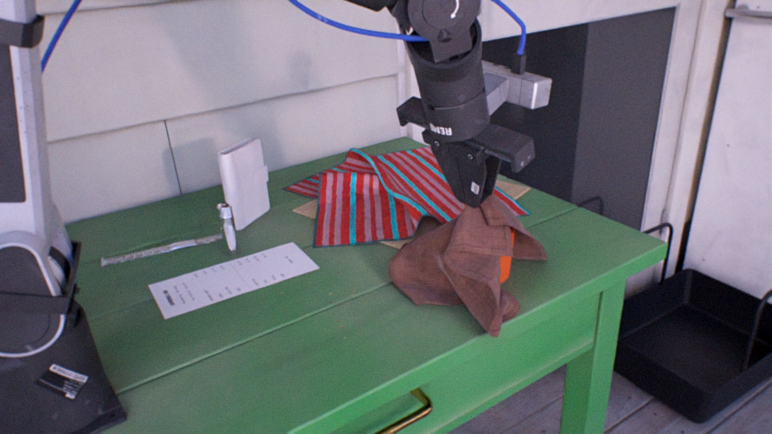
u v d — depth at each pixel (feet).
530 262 2.369
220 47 3.092
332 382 1.797
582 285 2.214
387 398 1.807
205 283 2.319
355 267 2.387
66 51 2.717
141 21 2.854
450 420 2.209
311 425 1.665
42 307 1.430
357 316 2.091
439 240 2.120
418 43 1.661
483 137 1.785
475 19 1.647
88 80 2.797
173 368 1.885
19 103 1.309
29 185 1.382
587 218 2.687
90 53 2.772
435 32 1.552
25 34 1.262
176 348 1.972
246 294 2.243
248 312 2.139
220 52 3.099
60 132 2.792
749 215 5.871
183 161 3.185
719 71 5.927
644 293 5.809
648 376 5.005
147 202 3.139
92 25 2.746
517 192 2.943
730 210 6.011
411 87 3.760
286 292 2.245
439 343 1.941
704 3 5.282
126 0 2.760
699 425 4.821
